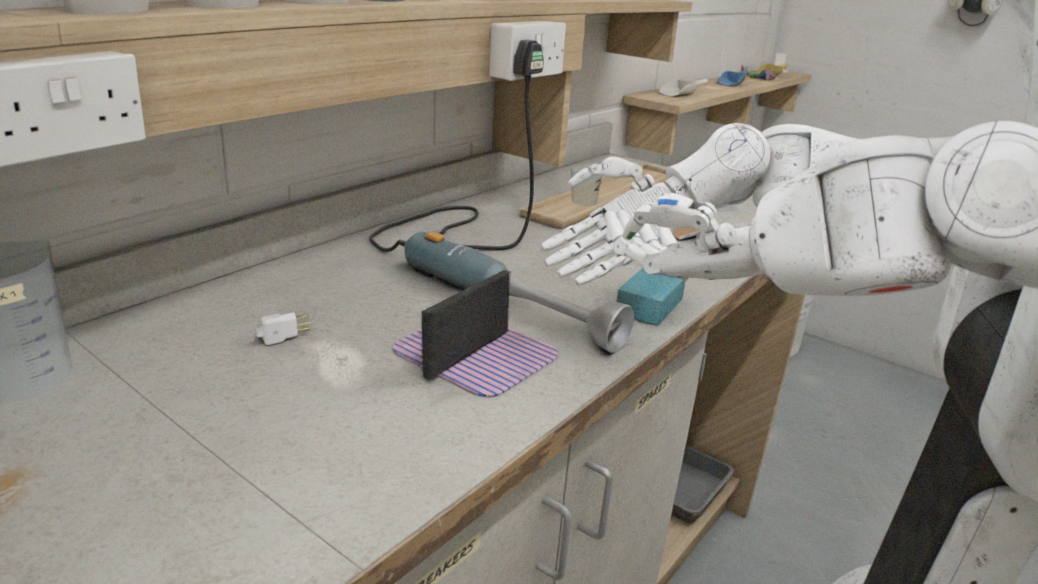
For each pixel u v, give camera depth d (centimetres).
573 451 89.1
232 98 82.0
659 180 164.3
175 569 57.5
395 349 91.6
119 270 94.9
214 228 105.0
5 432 71.3
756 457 188.6
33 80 60.8
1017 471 60.8
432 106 137.0
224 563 58.5
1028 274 41.7
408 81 103.2
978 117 237.6
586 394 85.6
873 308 280.7
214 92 79.9
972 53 232.7
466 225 134.7
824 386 262.7
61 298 89.6
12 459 67.7
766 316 174.7
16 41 62.1
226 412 77.6
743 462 191.6
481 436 77.0
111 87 66.5
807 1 260.3
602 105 185.0
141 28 70.9
